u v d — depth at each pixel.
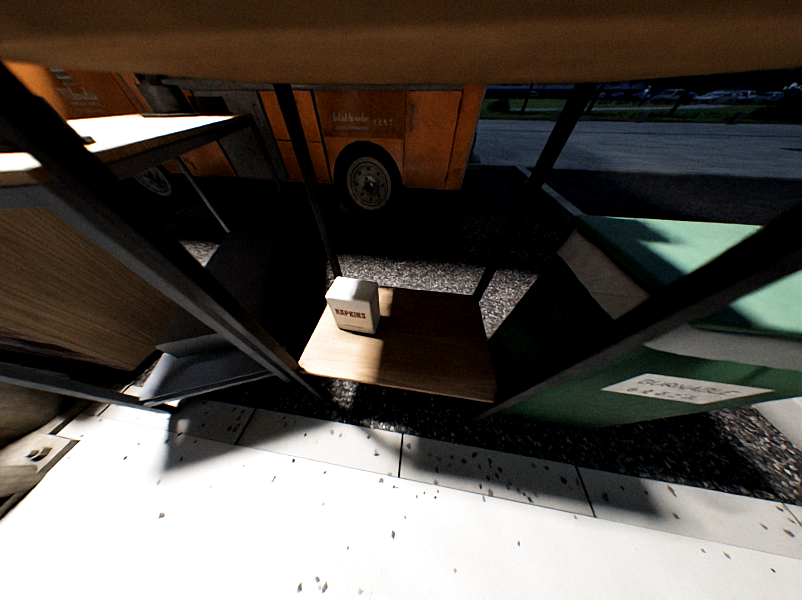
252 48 0.091
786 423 0.672
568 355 0.266
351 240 1.581
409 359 0.527
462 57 0.109
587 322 0.370
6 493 0.537
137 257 0.303
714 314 0.224
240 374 0.664
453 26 0.069
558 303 0.447
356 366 0.512
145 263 0.312
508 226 0.488
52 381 0.452
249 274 0.881
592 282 0.364
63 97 1.542
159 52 0.100
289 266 1.087
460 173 1.499
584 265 0.386
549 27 0.067
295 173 1.663
